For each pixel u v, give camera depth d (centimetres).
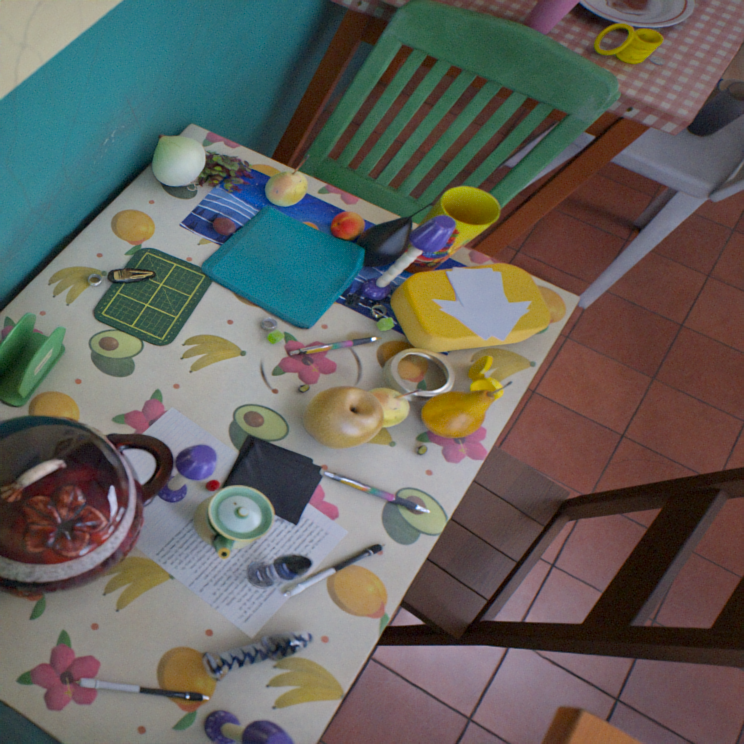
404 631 122.2
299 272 95.9
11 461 64.2
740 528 157.4
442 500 82.6
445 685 143.1
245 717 72.5
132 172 105.5
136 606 77.2
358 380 89.4
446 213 85.0
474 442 85.7
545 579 152.4
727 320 181.0
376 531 80.9
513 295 88.8
